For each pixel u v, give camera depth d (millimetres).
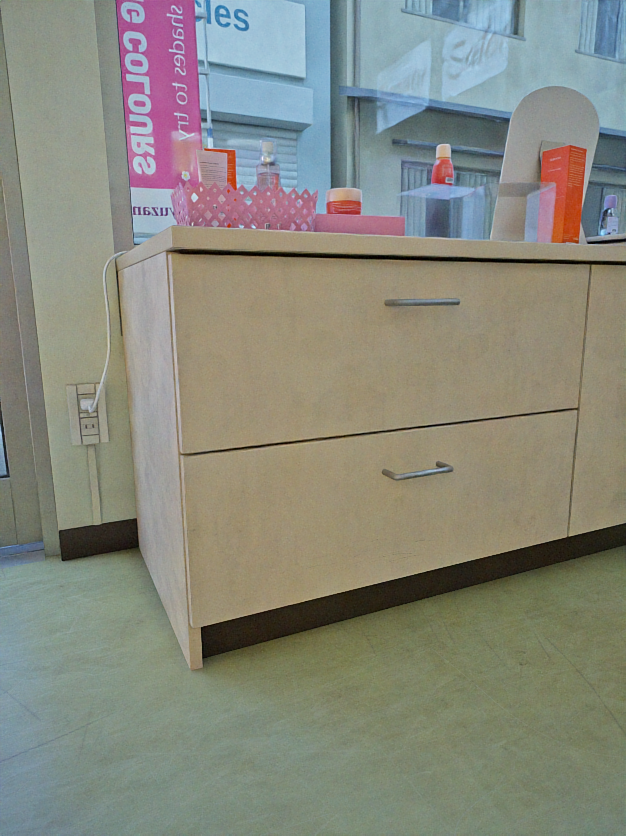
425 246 812
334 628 922
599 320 1014
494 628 918
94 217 1094
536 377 975
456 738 689
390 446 872
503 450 973
